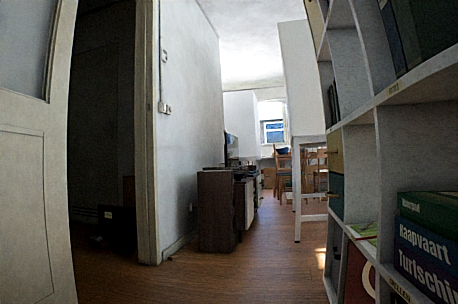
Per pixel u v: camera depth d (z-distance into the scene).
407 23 0.337
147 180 1.711
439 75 0.261
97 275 1.419
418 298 0.312
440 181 0.401
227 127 4.317
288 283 1.195
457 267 0.262
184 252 1.887
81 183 2.865
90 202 2.791
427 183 0.410
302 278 1.222
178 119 2.190
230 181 1.869
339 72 0.827
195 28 2.878
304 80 1.955
